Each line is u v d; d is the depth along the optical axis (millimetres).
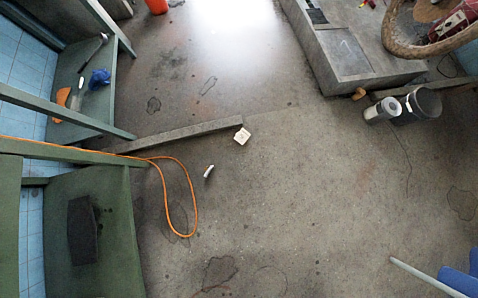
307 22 1014
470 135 1044
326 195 938
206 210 916
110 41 898
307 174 966
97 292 597
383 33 927
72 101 749
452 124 1062
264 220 906
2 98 350
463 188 946
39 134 730
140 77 1116
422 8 686
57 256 625
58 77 839
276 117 1046
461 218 898
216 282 825
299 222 904
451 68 1196
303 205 925
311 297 807
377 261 847
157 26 1238
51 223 658
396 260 806
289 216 911
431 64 1197
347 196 937
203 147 998
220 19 1253
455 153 1007
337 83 908
